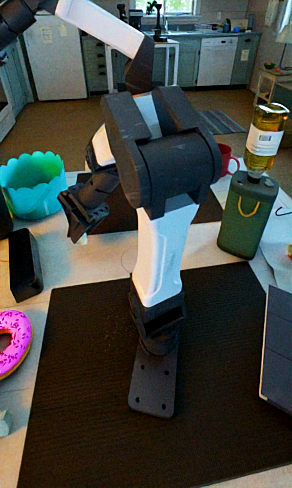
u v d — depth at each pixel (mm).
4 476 319
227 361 417
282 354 393
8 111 2830
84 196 536
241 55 4006
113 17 513
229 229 564
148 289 335
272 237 640
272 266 560
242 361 417
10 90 3109
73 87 3753
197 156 229
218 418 359
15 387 393
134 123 234
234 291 519
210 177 239
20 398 382
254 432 347
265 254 597
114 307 494
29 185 819
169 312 411
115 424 356
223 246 599
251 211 511
